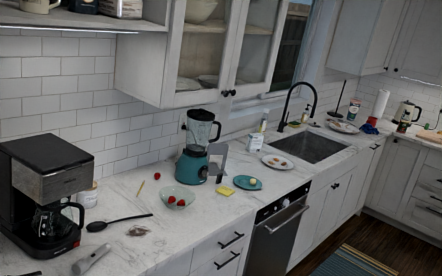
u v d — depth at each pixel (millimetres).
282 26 2111
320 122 3521
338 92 4010
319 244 3372
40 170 1216
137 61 1659
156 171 2101
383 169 3769
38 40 1464
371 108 4333
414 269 3291
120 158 1985
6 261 1333
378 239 3619
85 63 1644
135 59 1665
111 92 1796
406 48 3723
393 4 3357
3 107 1454
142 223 1648
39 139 1405
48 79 1546
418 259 3438
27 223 1439
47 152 1324
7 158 1311
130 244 1512
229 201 1938
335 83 3860
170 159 2268
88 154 1361
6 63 1408
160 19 1507
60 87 1596
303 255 2942
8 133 1502
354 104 3659
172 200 1806
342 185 3124
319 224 2984
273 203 2119
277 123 3205
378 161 3754
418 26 3640
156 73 1601
